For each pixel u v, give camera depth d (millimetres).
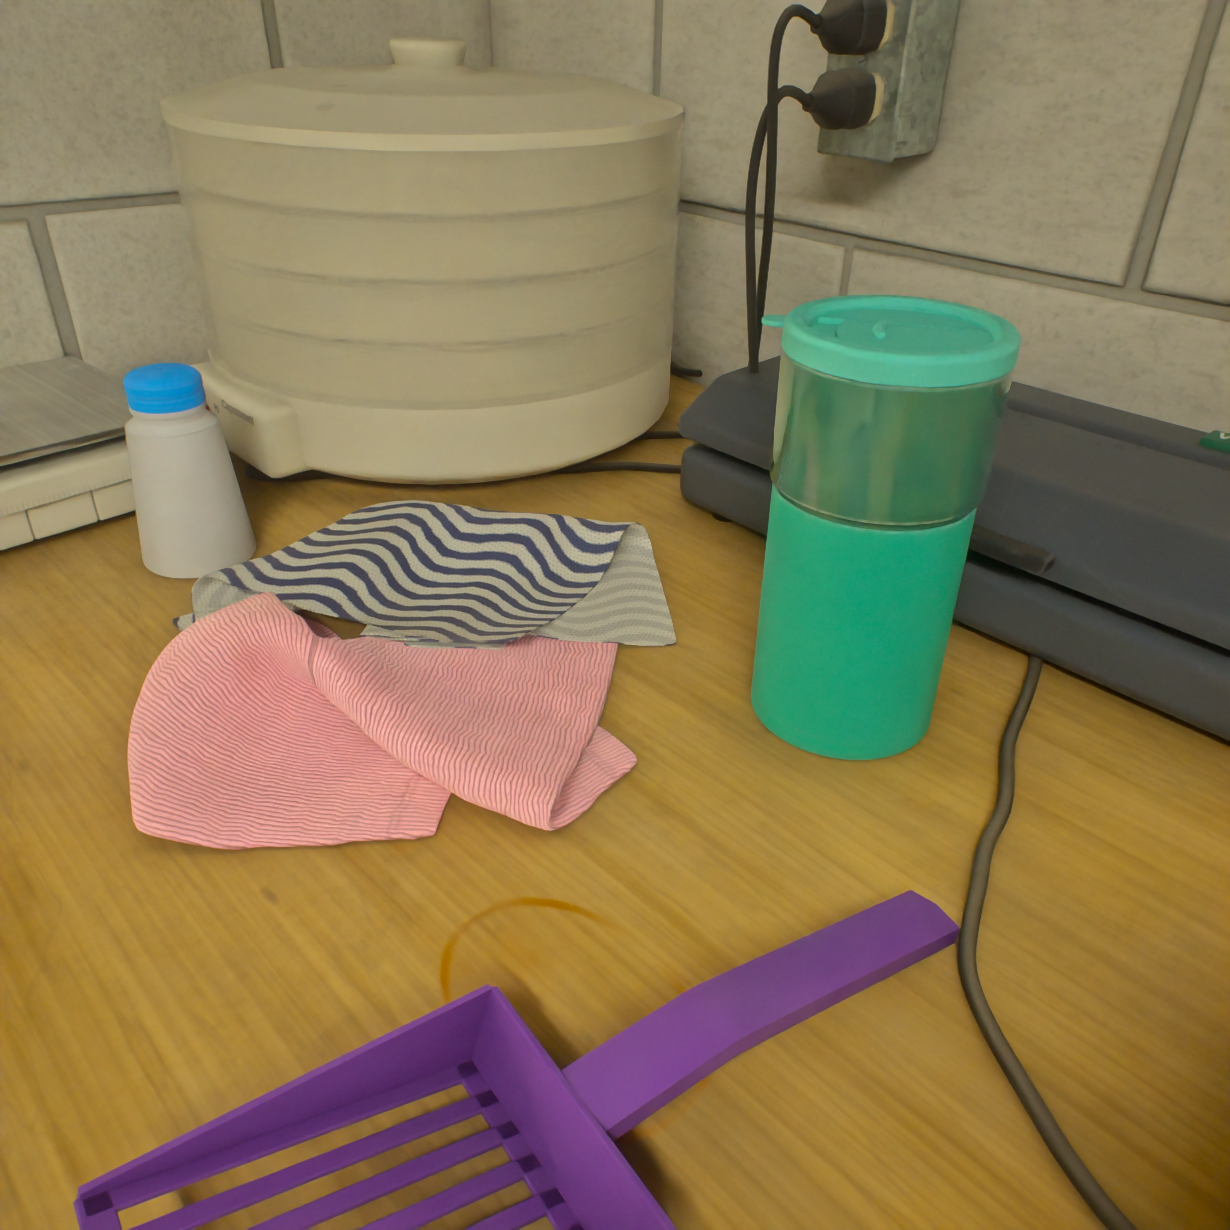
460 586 571
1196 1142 312
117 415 641
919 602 420
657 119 640
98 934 370
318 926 374
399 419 641
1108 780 452
